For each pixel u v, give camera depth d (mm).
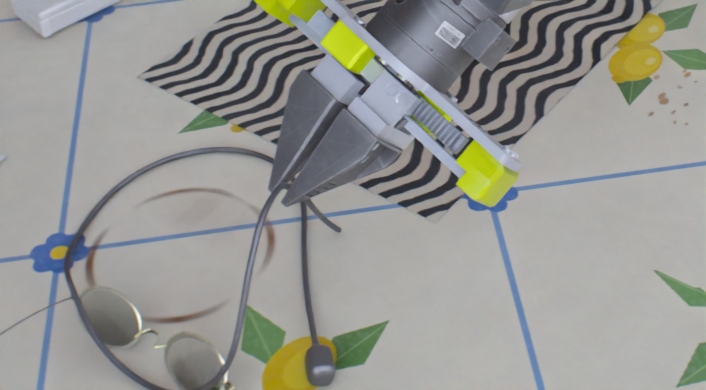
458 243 722
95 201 765
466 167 618
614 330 665
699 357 648
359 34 632
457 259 712
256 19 915
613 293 686
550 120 808
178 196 765
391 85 631
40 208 762
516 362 650
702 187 751
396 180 767
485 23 629
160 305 694
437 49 626
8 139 817
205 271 713
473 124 617
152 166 785
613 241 718
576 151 783
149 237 738
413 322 676
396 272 706
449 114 621
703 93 823
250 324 680
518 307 681
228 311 688
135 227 745
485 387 638
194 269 715
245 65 869
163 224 746
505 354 655
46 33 907
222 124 820
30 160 799
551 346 658
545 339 662
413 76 624
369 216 744
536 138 794
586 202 745
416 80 625
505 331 668
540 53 866
